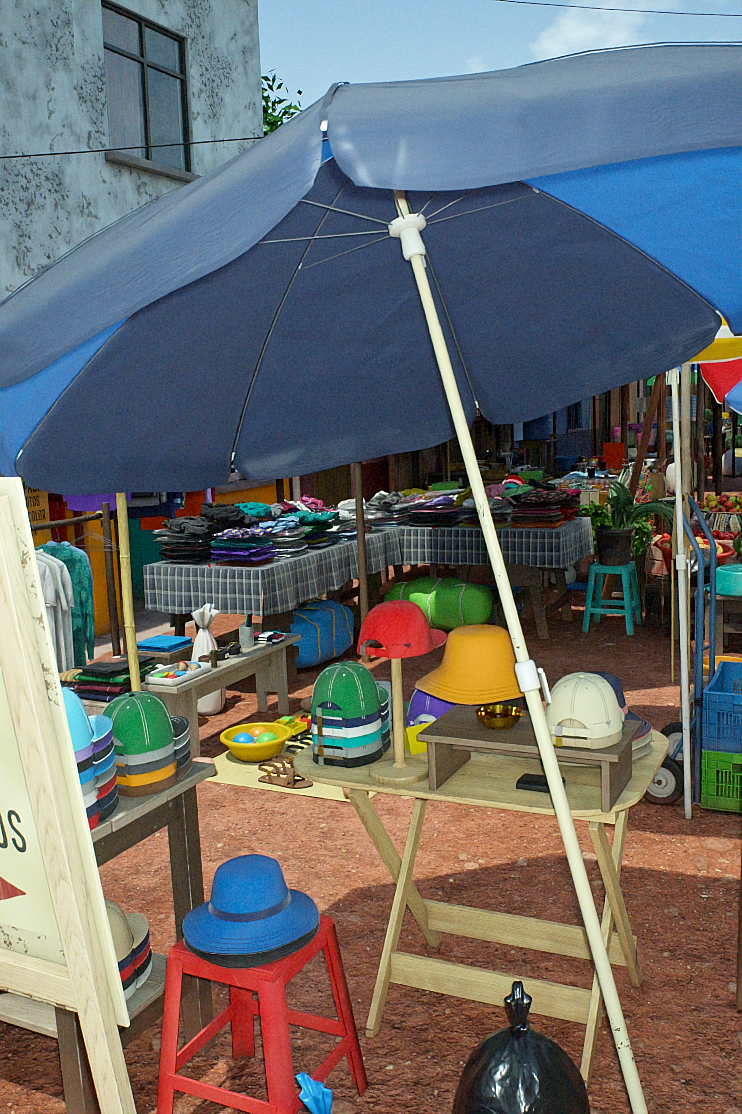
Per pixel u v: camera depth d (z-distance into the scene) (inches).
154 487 101.30
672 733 175.32
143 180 316.83
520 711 94.59
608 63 55.98
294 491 396.62
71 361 81.31
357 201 89.53
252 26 368.51
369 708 101.16
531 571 272.74
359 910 130.83
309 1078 79.12
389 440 114.71
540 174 47.11
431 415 115.44
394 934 107.48
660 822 153.77
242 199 47.45
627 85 48.70
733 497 346.70
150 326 88.02
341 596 300.45
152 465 100.58
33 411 82.35
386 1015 107.54
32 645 51.32
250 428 109.02
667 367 105.26
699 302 101.04
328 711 100.38
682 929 122.22
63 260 63.84
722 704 153.64
